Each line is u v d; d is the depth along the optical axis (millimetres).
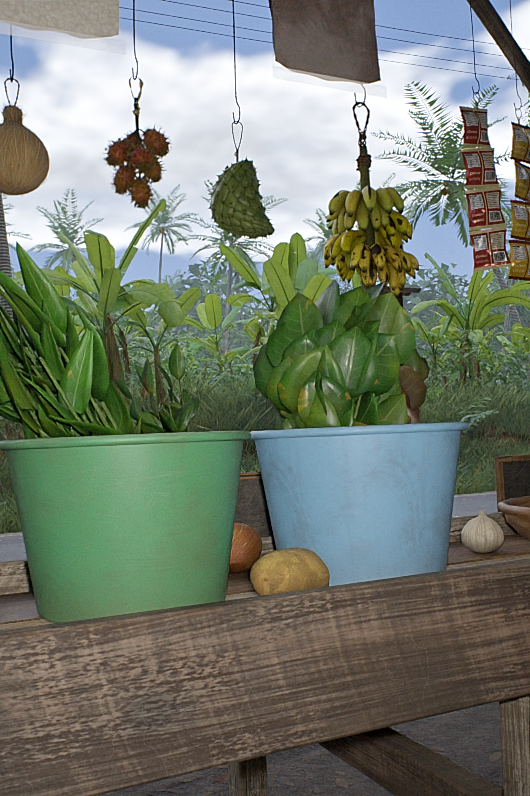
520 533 950
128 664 532
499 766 2411
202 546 642
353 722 604
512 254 1894
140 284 12589
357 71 638
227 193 1534
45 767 505
